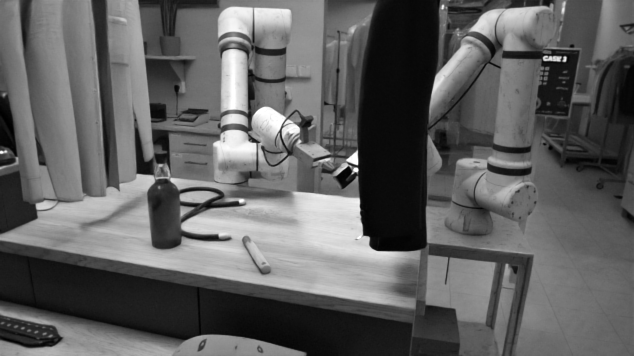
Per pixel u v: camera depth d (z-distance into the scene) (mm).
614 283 3011
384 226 933
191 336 1181
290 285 1045
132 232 1304
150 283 1168
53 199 1533
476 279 3017
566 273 3135
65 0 1145
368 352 1059
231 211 1497
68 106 1159
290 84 3318
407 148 885
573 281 3025
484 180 1742
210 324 1155
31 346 1134
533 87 1551
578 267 3229
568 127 5992
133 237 1271
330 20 12514
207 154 3105
